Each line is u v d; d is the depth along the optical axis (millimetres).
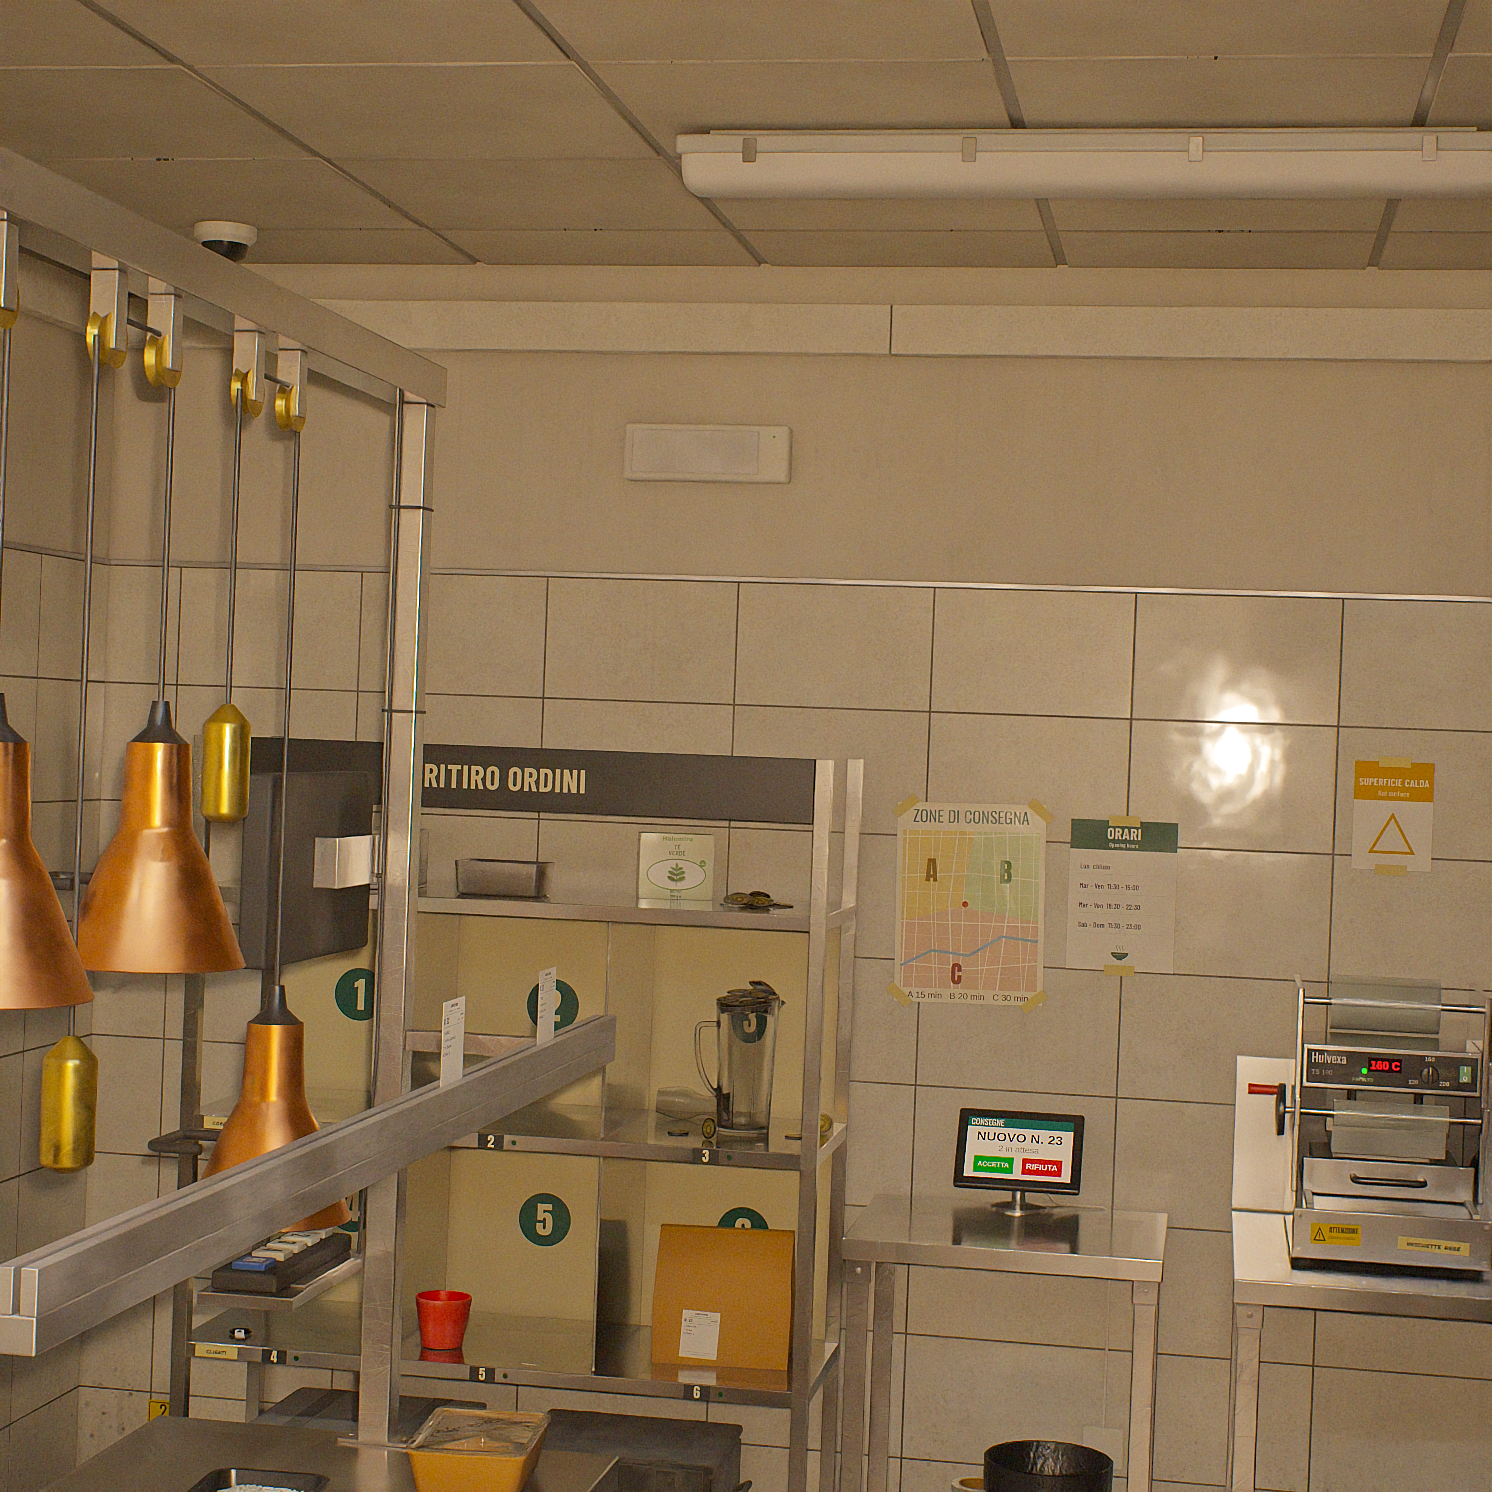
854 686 5207
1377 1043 4719
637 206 4698
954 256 5064
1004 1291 5151
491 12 3457
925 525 5186
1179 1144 5090
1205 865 5082
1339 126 3904
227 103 4028
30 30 3640
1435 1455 5002
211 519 5456
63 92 3997
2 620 5018
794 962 5209
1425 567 5012
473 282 5354
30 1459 5281
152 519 5479
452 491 5361
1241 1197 5041
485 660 5344
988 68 3648
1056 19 3388
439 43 3626
